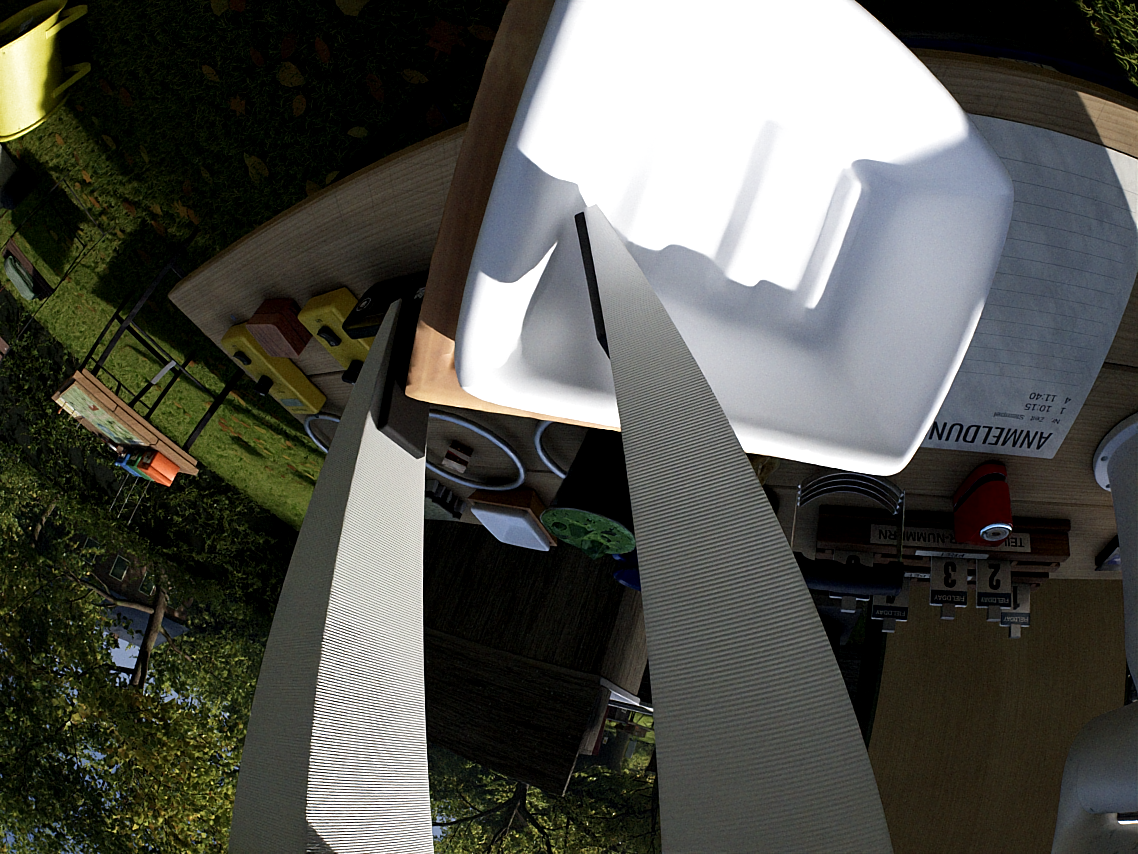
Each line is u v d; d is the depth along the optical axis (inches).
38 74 23.35
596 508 17.90
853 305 4.28
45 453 132.21
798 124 3.19
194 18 28.37
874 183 3.60
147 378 126.93
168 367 61.88
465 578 93.76
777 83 2.85
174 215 59.08
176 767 390.60
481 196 2.66
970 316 3.44
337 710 2.13
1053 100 4.02
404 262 15.53
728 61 2.76
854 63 2.27
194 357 102.02
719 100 3.02
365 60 34.27
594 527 18.57
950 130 2.45
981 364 10.57
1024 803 33.27
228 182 50.64
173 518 178.35
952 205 3.26
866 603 100.73
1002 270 8.06
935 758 44.89
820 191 3.59
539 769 67.56
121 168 50.10
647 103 2.97
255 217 55.57
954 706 47.24
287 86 37.57
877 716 52.34
